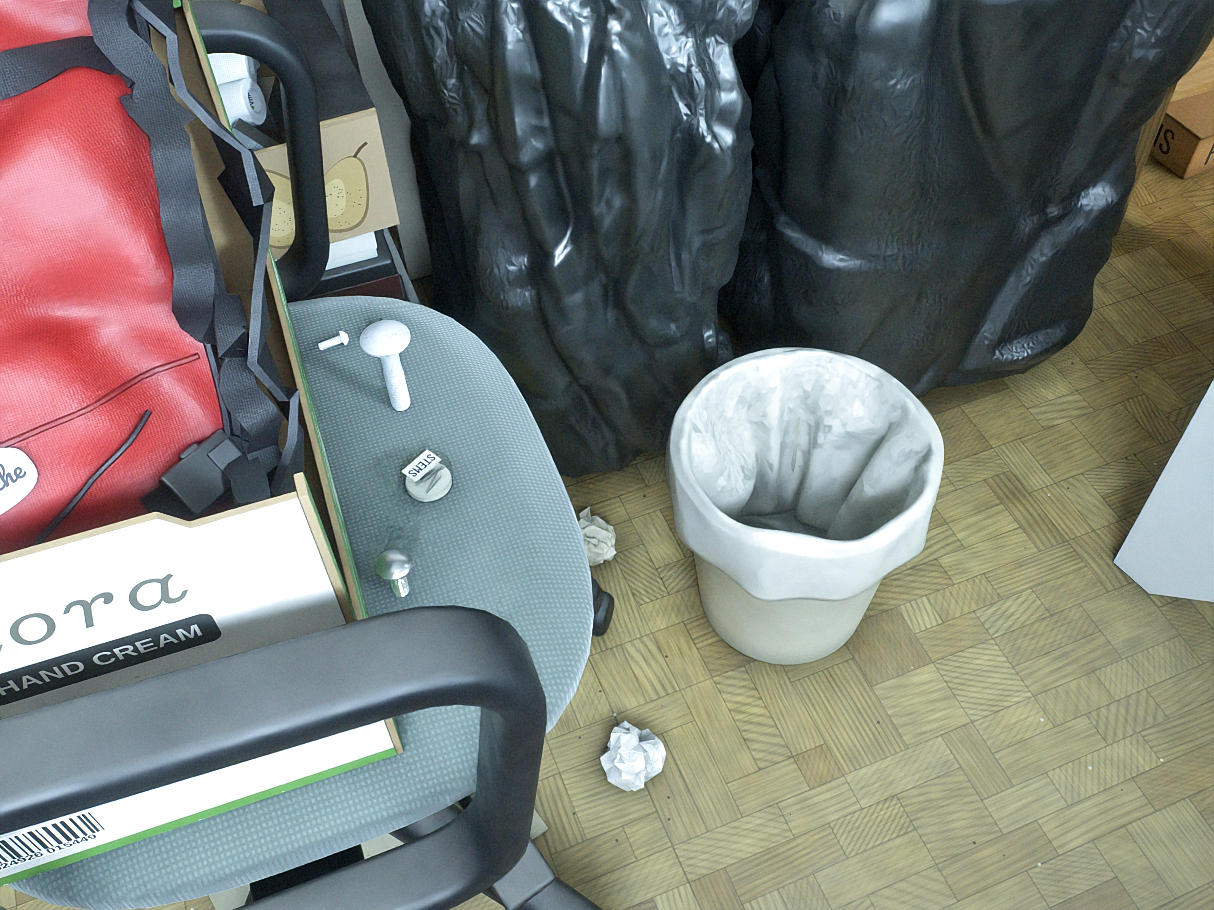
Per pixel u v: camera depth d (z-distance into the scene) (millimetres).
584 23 961
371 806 702
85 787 457
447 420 866
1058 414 1493
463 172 1142
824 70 1100
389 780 706
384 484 830
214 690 483
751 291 1459
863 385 1188
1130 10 1103
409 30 1109
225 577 525
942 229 1266
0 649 509
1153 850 1142
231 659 494
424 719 717
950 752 1210
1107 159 1255
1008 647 1285
